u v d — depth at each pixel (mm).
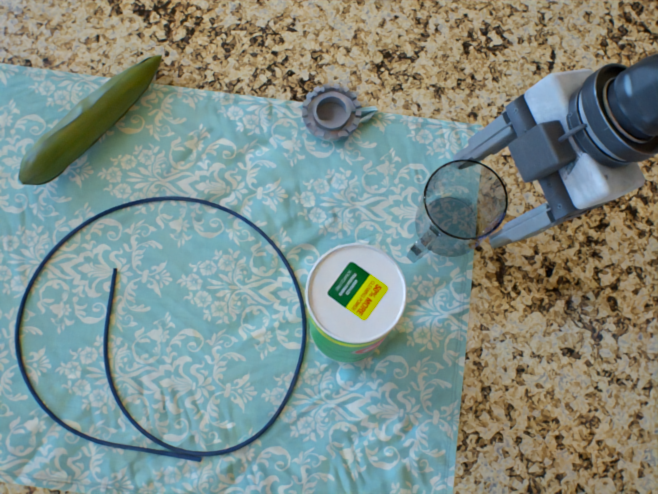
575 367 627
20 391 617
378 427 613
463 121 680
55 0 705
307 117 667
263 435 611
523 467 608
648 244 654
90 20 700
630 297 642
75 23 699
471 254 649
